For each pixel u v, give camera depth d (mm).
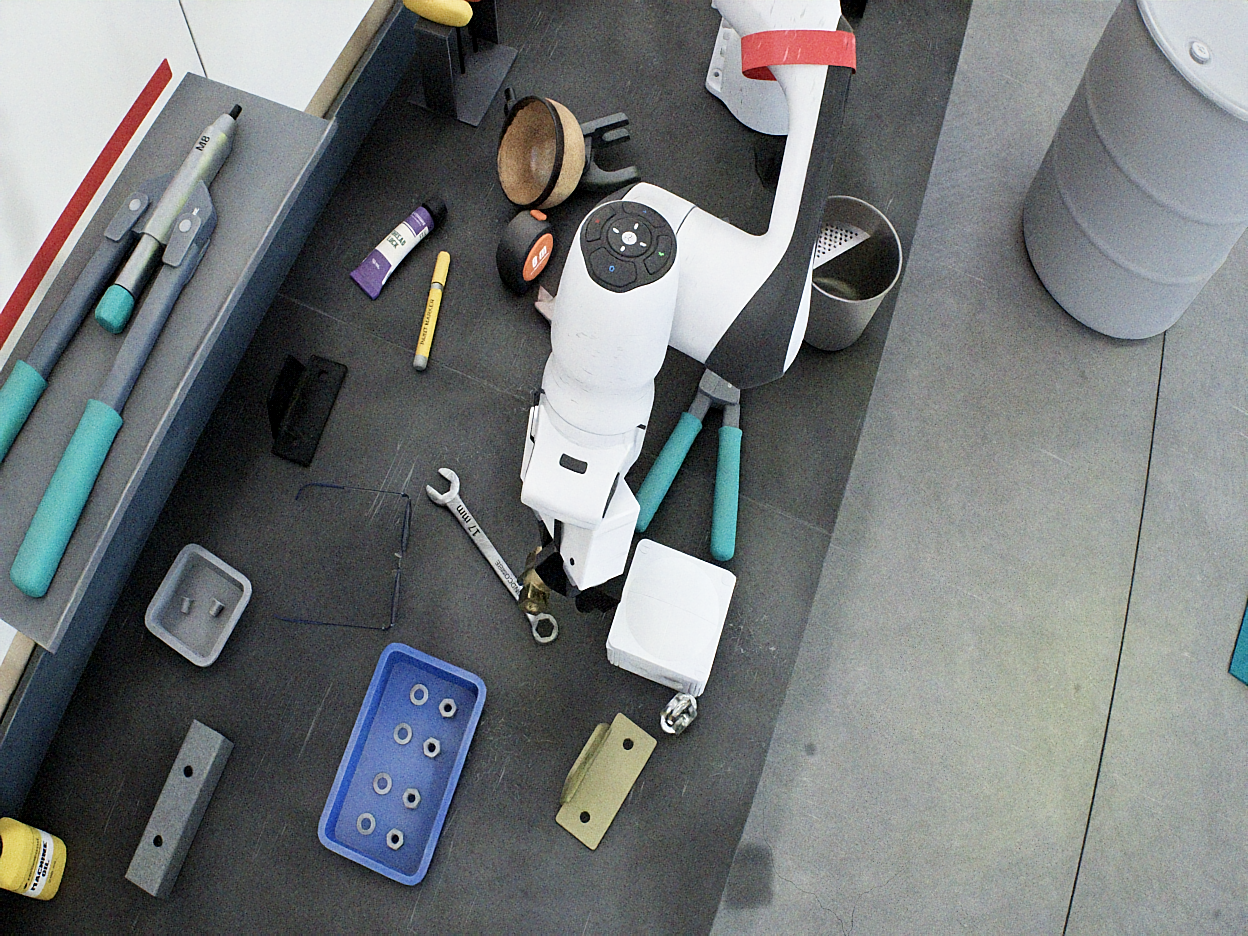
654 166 1364
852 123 1404
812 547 1172
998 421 2282
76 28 757
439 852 1038
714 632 1073
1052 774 1990
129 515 1102
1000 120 2615
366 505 1176
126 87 846
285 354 1246
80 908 997
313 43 1126
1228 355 2373
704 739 1089
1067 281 2304
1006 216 2497
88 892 1004
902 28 1478
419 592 1140
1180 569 2159
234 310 1193
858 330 1223
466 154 1364
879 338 1276
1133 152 1946
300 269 1292
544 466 786
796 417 1232
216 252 847
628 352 732
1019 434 2271
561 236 1318
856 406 1239
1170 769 1993
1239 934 1860
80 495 743
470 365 1246
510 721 1091
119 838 1027
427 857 1012
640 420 796
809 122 754
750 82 1346
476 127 1380
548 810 1057
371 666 1108
